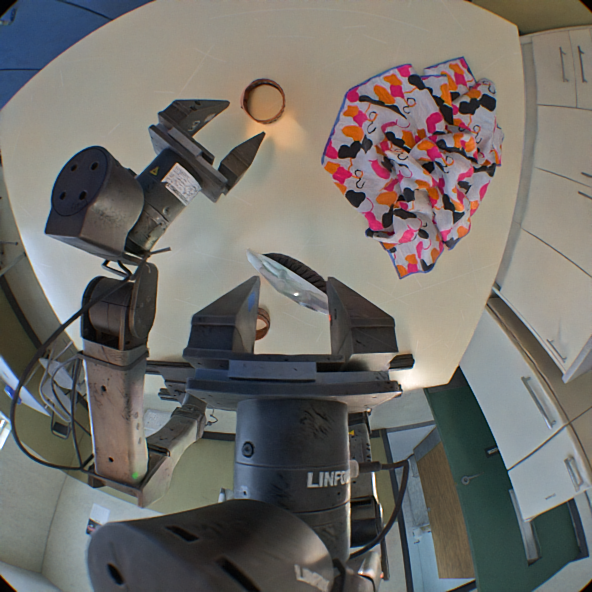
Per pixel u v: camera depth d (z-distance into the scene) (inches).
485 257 17.24
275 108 11.98
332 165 13.61
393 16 7.85
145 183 7.45
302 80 10.97
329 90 11.32
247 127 12.59
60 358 76.96
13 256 48.38
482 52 8.14
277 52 9.87
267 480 3.52
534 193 34.34
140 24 7.23
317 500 3.34
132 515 60.31
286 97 11.60
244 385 4.18
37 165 11.54
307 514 3.15
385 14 7.84
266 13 8.14
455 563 49.17
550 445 25.30
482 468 44.04
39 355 3.95
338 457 4.00
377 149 12.93
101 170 4.70
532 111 27.97
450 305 20.00
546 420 26.98
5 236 43.82
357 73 10.59
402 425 98.16
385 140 12.32
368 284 18.80
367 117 11.37
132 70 9.34
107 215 5.43
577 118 16.27
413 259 17.25
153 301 8.92
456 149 10.81
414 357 23.67
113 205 5.41
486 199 14.52
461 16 6.70
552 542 16.32
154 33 7.97
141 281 7.67
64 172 4.51
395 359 22.99
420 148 12.11
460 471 45.50
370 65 10.20
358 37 9.11
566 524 17.76
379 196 14.38
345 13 8.09
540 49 14.97
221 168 8.86
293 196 15.13
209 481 79.84
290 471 3.57
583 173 19.27
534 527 23.45
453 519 65.54
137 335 7.83
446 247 16.91
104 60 8.26
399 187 14.22
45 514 40.08
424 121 11.36
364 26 8.58
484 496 37.42
